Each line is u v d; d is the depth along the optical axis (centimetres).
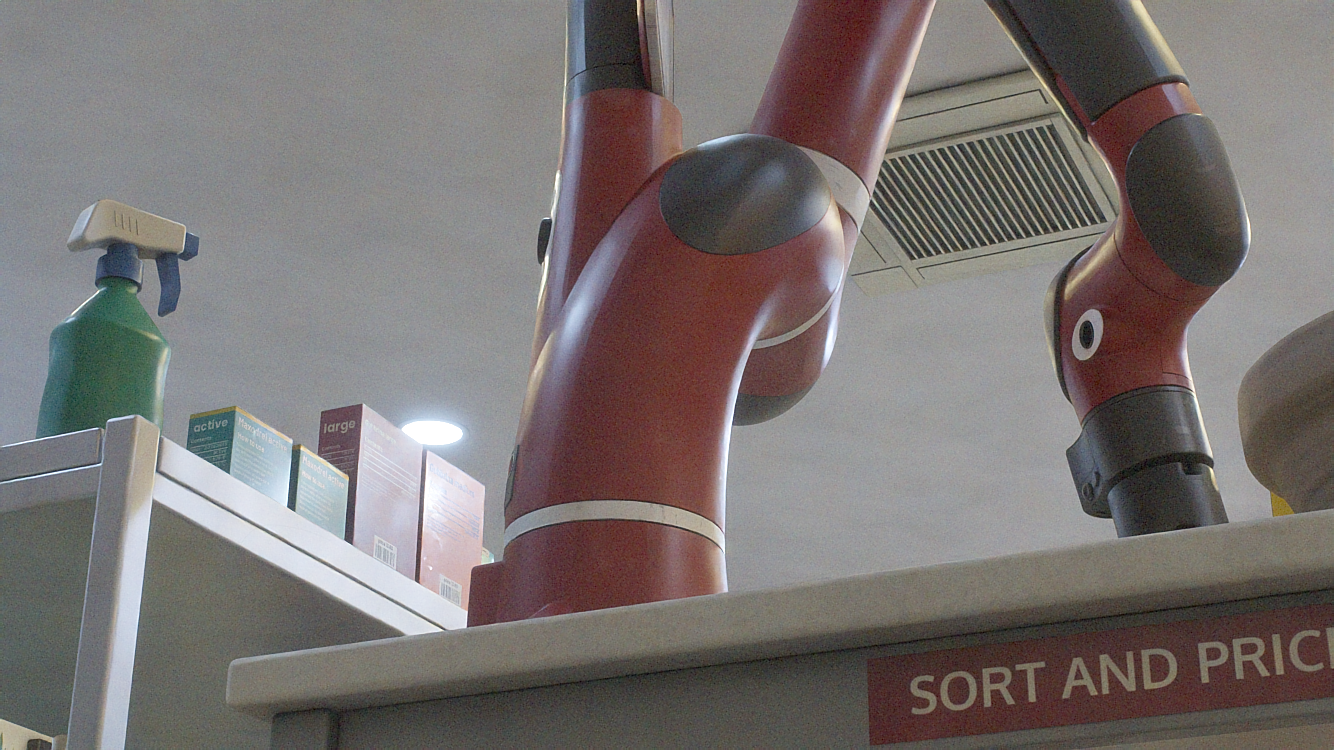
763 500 724.6
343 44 469.3
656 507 124.7
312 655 119.5
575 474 125.3
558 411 127.5
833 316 146.3
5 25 463.4
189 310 592.9
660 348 127.4
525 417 130.7
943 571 105.2
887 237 540.6
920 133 496.3
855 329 600.5
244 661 121.4
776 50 470.1
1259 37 463.6
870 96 160.6
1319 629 99.2
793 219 134.1
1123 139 141.4
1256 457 117.0
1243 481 705.0
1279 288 574.7
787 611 108.0
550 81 482.6
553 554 123.7
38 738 738.3
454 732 117.2
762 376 146.5
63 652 162.3
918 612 105.0
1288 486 115.0
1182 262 140.3
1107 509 152.0
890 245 544.5
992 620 104.7
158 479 133.4
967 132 495.3
